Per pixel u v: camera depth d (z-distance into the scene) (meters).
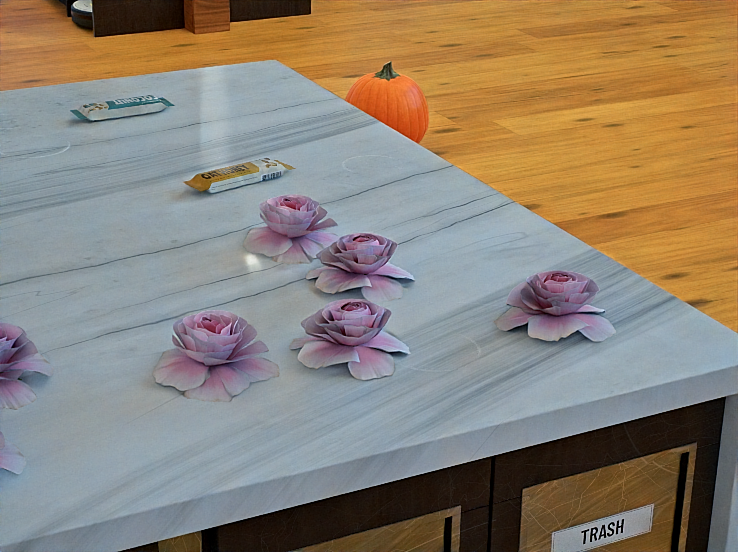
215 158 1.766
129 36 5.844
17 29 5.934
